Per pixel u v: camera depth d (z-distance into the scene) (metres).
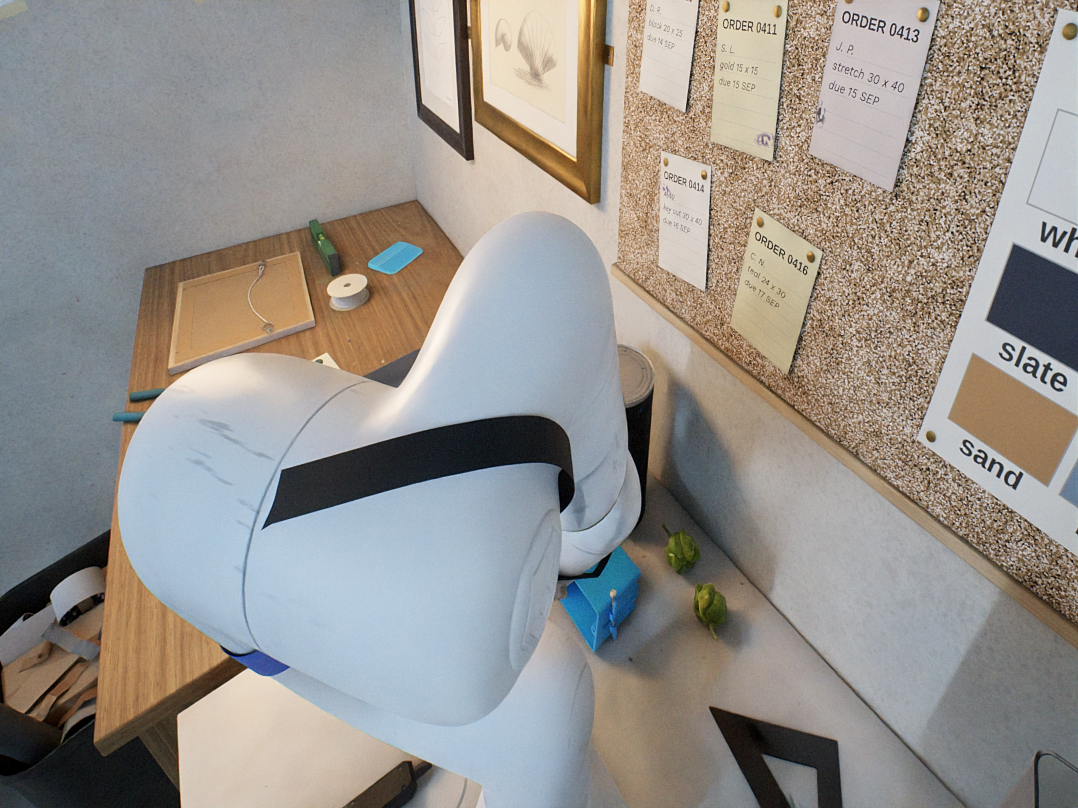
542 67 0.750
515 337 0.167
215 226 1.095
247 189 1.128
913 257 0.385
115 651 0.448
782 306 0.490
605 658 0.523
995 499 0.366
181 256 1.055
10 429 0.877
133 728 0.410
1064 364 0.315
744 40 0.466
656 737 0.467
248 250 1.111
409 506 0.131
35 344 0.883
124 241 0.965
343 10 1.187
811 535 0.533
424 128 1.298
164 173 0.993
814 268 0.455
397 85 1.343
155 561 0.129
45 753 0.616
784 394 0.511
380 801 0.380
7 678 0.666
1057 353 0.317
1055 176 0.301
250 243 1.137
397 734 0.251
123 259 0.971
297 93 1.159
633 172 0.632
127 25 0.884
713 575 0.619
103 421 1.005
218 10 0.994
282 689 0.445
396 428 0.144
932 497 0.406
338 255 1.151
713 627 0.544
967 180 0.345
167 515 0.128
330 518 0.127
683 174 0.562
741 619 0.576
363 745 0.423
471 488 0.137
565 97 0.717
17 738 0.581
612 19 0.627
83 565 0.846
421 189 1.423
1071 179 0.295
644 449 0.624
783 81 0.445
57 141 0.844
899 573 0.456
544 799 0.253
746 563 0.626
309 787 0.390
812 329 0.471
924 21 0.344
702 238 0.557
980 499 0.375
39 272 0.865
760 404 0.556
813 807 0.430
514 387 0.158
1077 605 0.330
